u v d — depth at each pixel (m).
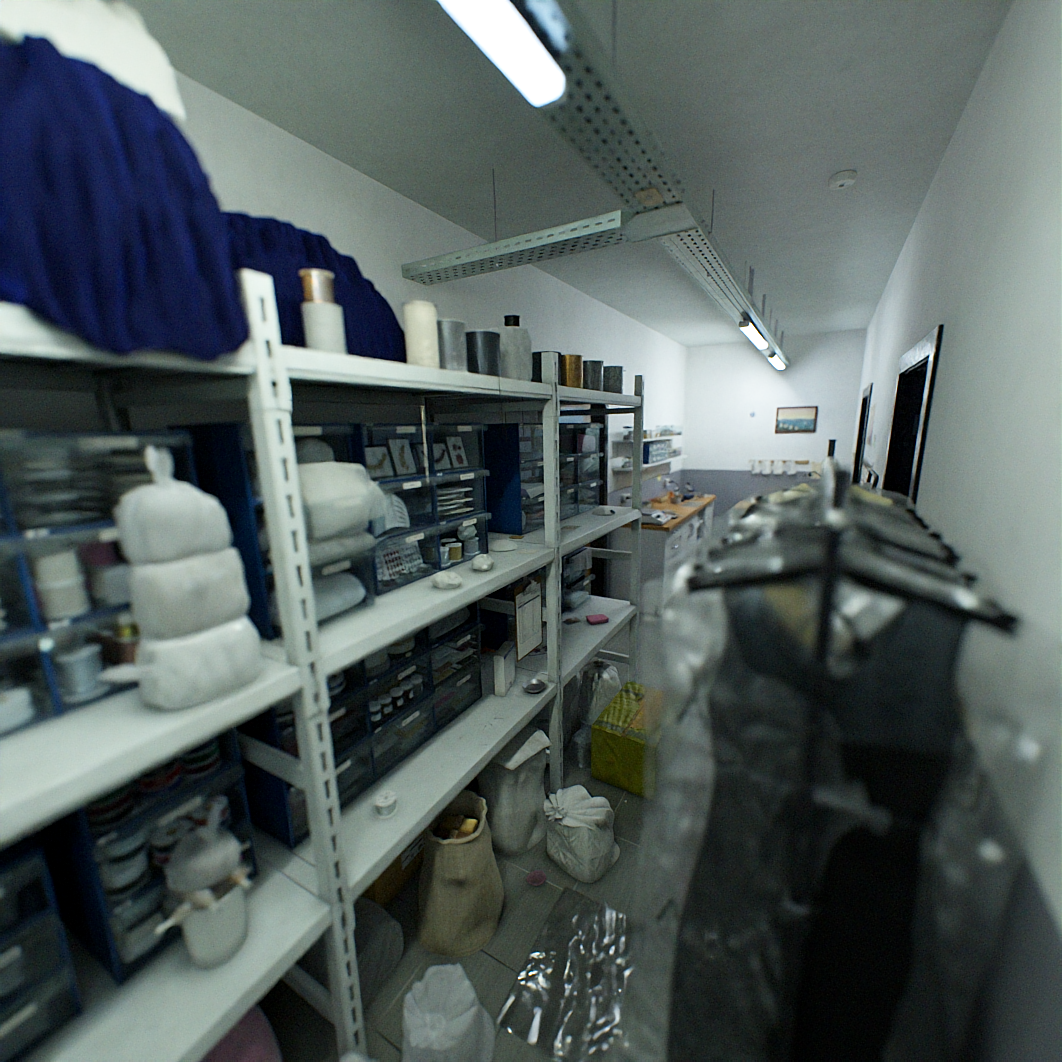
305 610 1.174
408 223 2.293
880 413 3.309
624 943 1.787
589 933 1.824
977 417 1.171
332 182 1.943
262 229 1.189
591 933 1.824
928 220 2.243
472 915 1.763
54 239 0.719
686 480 7.201
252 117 1.673
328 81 1.528
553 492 2.148
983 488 1.073
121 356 0.791
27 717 0.944
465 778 1.754
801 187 2.278
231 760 1.296
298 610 1.118
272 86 1.548
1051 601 0.727
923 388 2.441
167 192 0.819
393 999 1.635
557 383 2.085
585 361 2.495
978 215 1.384
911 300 2.471
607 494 4.713
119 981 1.117
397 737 1.895
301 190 1.837
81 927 1.195
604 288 3.812
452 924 1.748
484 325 2.851
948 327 1.583
